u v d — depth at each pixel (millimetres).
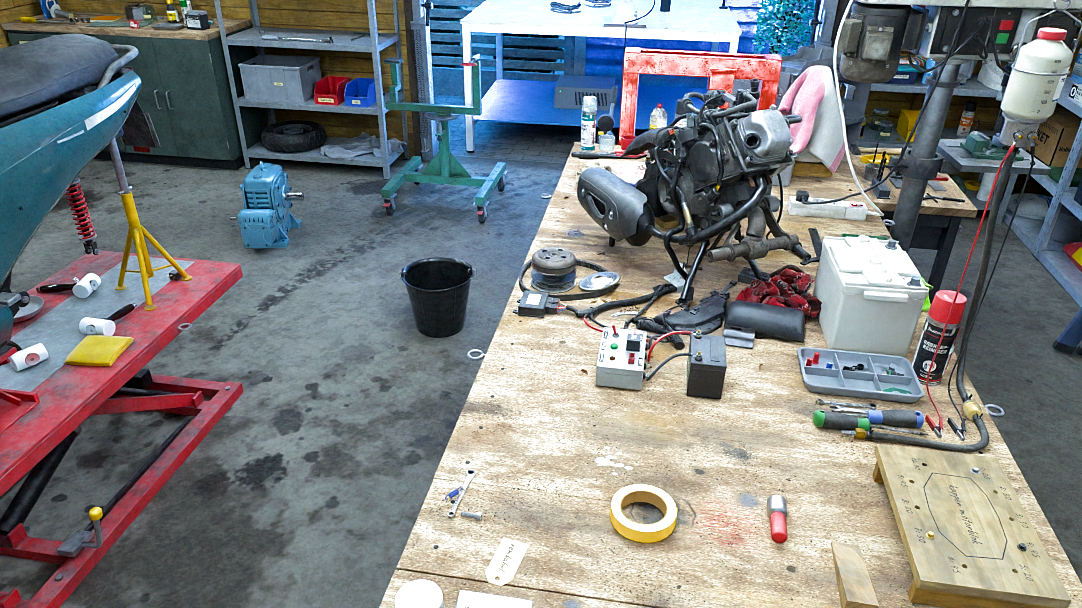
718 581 1149
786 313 1731
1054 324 3482
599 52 6372
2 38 4800
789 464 1378
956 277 3873
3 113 1892
